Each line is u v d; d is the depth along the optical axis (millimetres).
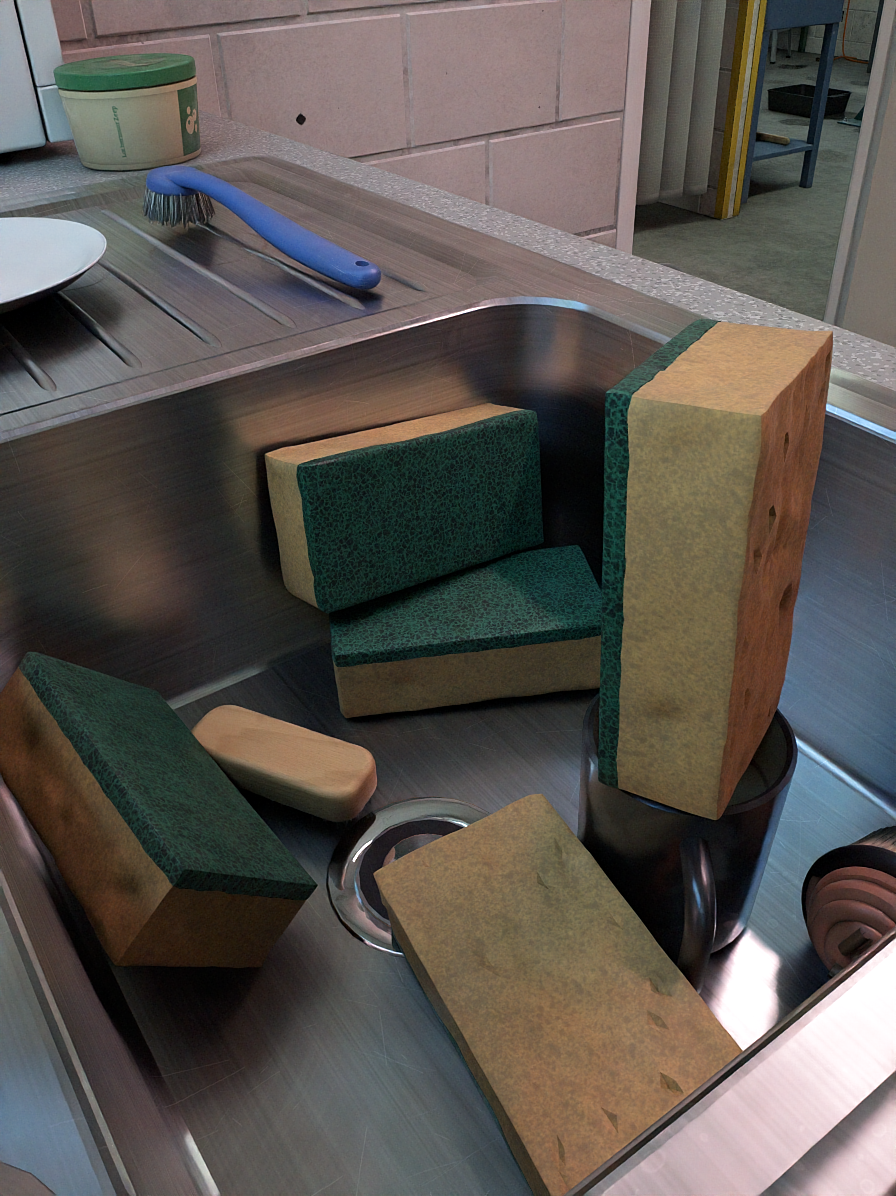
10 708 424
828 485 445
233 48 1389
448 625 517
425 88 1588
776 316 528
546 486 610
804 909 402
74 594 485
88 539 477
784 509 308
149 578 505
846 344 495
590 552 605
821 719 491
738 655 298
